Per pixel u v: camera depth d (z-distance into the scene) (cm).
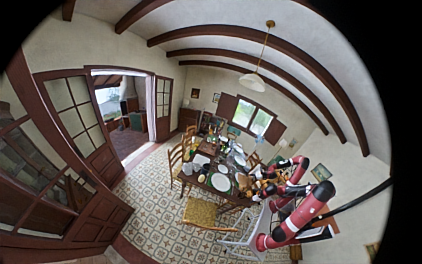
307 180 90.0
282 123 135.3
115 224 73.6
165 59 87.3
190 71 164.8
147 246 82.3
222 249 88.8
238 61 64.4
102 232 51.0
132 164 182.9
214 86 182.6
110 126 295.5
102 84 130.7
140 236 90.1
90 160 75.8
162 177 171.8
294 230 14.3
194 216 89.0
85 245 25.8
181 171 90.6
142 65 67.6
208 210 95.7
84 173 32.0
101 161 98.9
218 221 123.5
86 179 34.3
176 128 342.9
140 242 83.7
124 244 73.7
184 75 176.1
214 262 74.0
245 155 298.8
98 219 47.8
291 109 90.6
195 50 61.2
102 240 49.9
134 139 263.5
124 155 200.6
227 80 149.2
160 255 76.8
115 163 135.6
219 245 93.9
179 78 170.3
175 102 236.0
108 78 112.2
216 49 49.4
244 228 112.5
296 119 95.1
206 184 83.5
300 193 21.9
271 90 98.4
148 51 49.8
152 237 93.7
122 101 213.9
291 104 81.5
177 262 72.8
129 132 304.5
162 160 205.5
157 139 248.0
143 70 77.0
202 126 293.8
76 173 25.8
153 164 192.5
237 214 133.2
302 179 110.3
